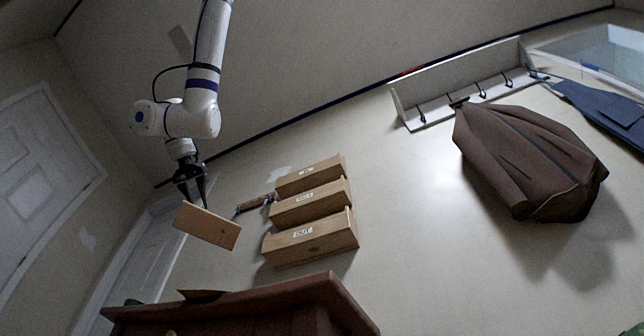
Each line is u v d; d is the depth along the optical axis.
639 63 1.284
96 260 1.427
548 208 0.473
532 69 1.050
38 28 1.129
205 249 1.115
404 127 1.241
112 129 1.948
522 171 0.580
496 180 0.608
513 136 0.650
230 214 1.280
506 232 0.581
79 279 1.227
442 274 0.585
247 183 1.486
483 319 0.446
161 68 1.708
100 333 0.974
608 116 0.566
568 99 0.826
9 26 0.792
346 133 1.457
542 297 0.407
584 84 0.836
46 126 1.299
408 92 1.287
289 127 1.956
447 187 0.812
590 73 0.851
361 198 0.963
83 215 1.454
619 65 1.577
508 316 0.421
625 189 0.434
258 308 0.408
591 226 0.444
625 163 0.481
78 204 1.430
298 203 0.942
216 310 0.419
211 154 2.133
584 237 0.438
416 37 1.669
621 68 1.562
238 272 0.904
